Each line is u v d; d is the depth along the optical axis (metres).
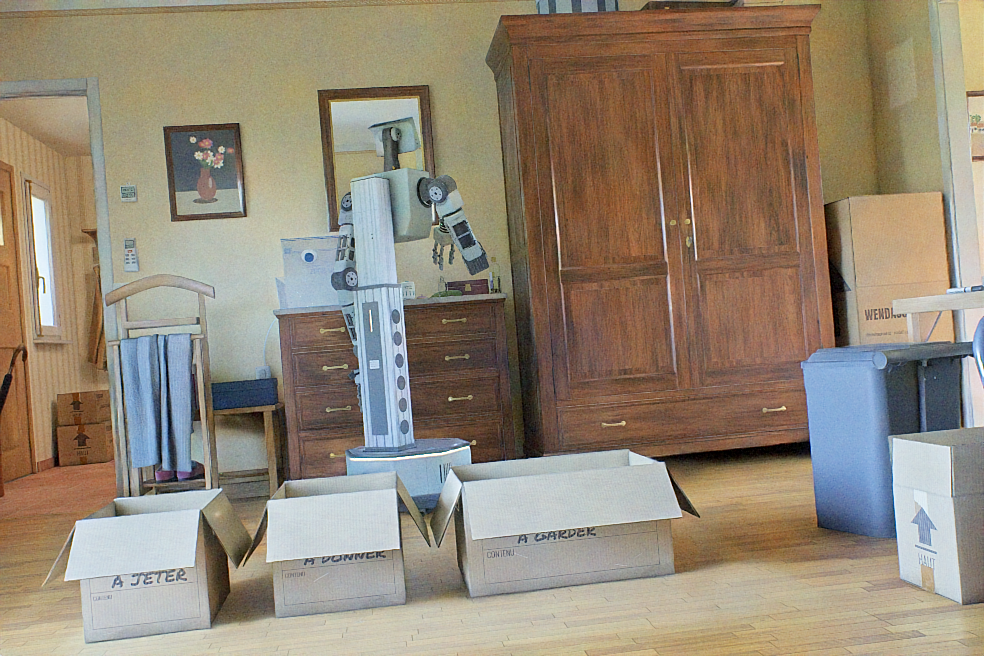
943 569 2.047
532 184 4.109
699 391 4.185
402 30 4.628
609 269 4.145
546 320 4.105
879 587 2.176
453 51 4.657
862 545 2.586
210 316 4.487
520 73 4.112
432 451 3.546
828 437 2.772
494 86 4.680
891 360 2.547
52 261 7.127
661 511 2.330
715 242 4.211
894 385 2.622
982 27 5.014
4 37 4.395
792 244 4.260
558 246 4.120
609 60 4.164
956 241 4.311
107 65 4.450
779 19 4.246
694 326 4.189
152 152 4.468
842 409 2.713
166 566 2.152
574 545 2.403
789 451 4.565
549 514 2.311
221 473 4.338
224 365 4.490
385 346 3.603
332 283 3.880
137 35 4.470
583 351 4.126
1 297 6.169
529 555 2.387
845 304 4.342
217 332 4.489
